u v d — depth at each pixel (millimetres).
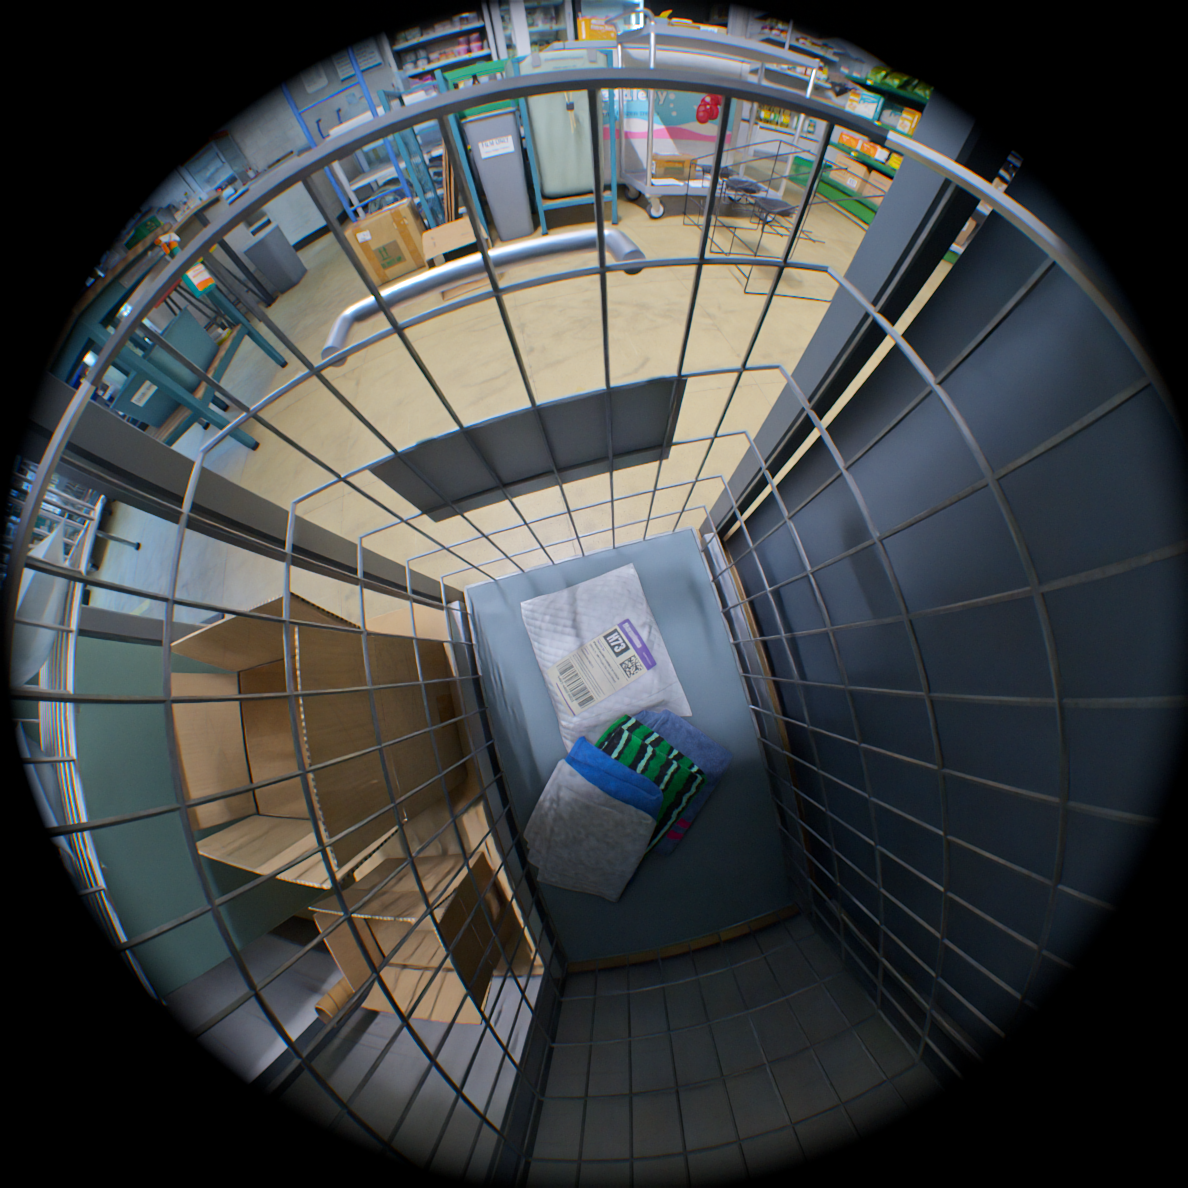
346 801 200
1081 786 51
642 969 353
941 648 153
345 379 813
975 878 105
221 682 276
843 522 225
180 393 438
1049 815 66
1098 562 51
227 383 957
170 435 513
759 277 847
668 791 332
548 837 323
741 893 321
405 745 307
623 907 325
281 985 222
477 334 806
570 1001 304
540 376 744
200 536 724
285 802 312
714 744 352
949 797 143
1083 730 57
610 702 360
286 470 740
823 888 346
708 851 339
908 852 178
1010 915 66
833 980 221
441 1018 188
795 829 326
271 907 252
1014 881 74
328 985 268
